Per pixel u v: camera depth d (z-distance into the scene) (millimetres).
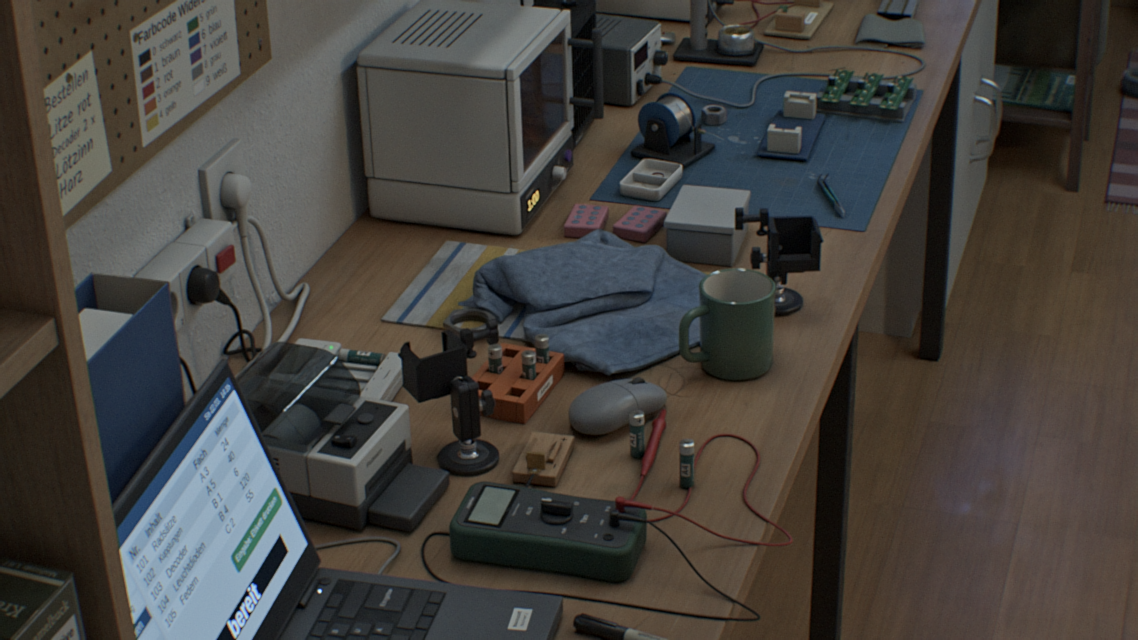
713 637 1691
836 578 2674
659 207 2444
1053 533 3092
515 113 2298
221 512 1623
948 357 3597
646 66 2747
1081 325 3684
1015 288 3824
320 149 2322
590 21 2626
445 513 1873
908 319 3649
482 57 2303
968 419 3405
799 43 2933
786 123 2640
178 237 2012
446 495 1900
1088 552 3042
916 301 3626
